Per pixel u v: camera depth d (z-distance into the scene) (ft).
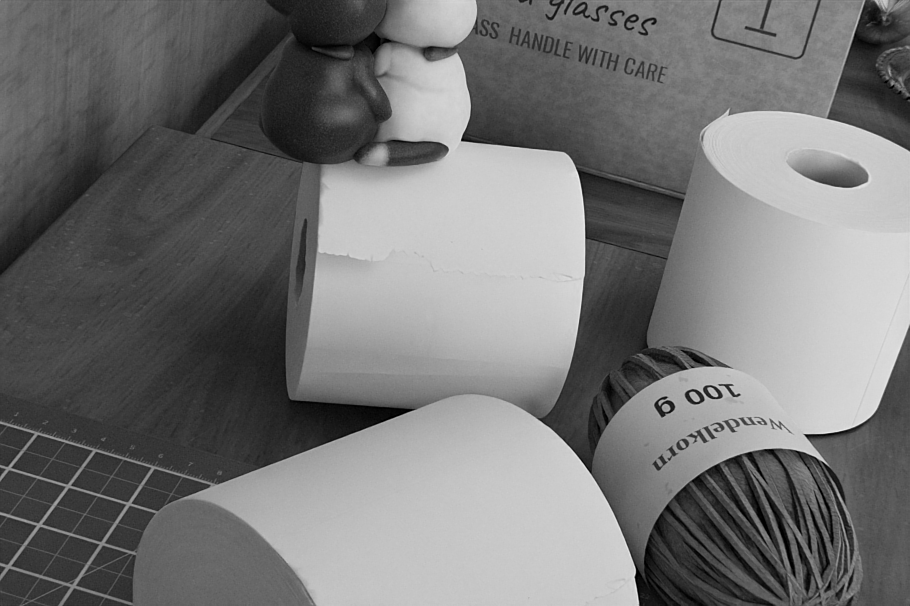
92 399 2.210
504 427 1.635
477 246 2.094
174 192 2.750
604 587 1.573
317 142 2.039
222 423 2.213
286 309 2.491
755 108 3.155
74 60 2.733
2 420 2.125
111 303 2.422
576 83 3.232
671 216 3.218
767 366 2.369
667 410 1.982
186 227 2.655
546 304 2.109
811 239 2.255
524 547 1.529
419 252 2.078
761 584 1.807
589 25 3.168
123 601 1.874
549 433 1.640
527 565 1.523
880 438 2.461
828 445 2.420
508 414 1.659
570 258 2.115
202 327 2.408
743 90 3.145
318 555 1.423
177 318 2.418
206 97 3.551
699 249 2.389
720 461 1.879
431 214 2.095
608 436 2.035
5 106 2.503
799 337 2.334
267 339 2.410
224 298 2.488
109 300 2.428
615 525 1.601
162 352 2.334
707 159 2.362
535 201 2.137
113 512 2.005
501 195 2.132
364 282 2.065
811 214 2.257
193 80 3.424
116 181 2.749
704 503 1.862
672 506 1.892
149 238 2.604
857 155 2.465
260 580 1.447
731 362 2.392
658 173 3.276
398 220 2.082
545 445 1.623
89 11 2.741
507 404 1.681
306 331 2.082
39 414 2.149
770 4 3.051
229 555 1.479
